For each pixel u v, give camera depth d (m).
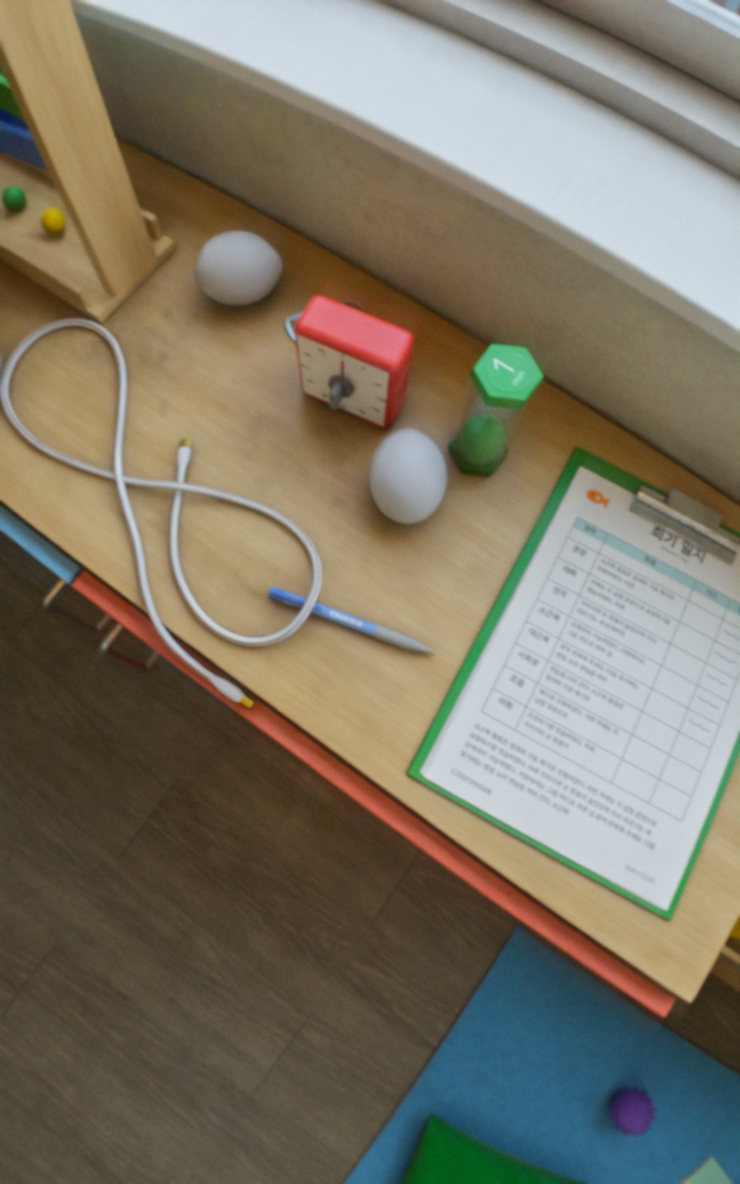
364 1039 1.143
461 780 0.495
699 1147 1.086
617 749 0.504
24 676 1.302
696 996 1.171
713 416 0.520
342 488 0.561
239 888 1.208
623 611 0.534
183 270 0.618
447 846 0.504
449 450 0.570
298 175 0.579
